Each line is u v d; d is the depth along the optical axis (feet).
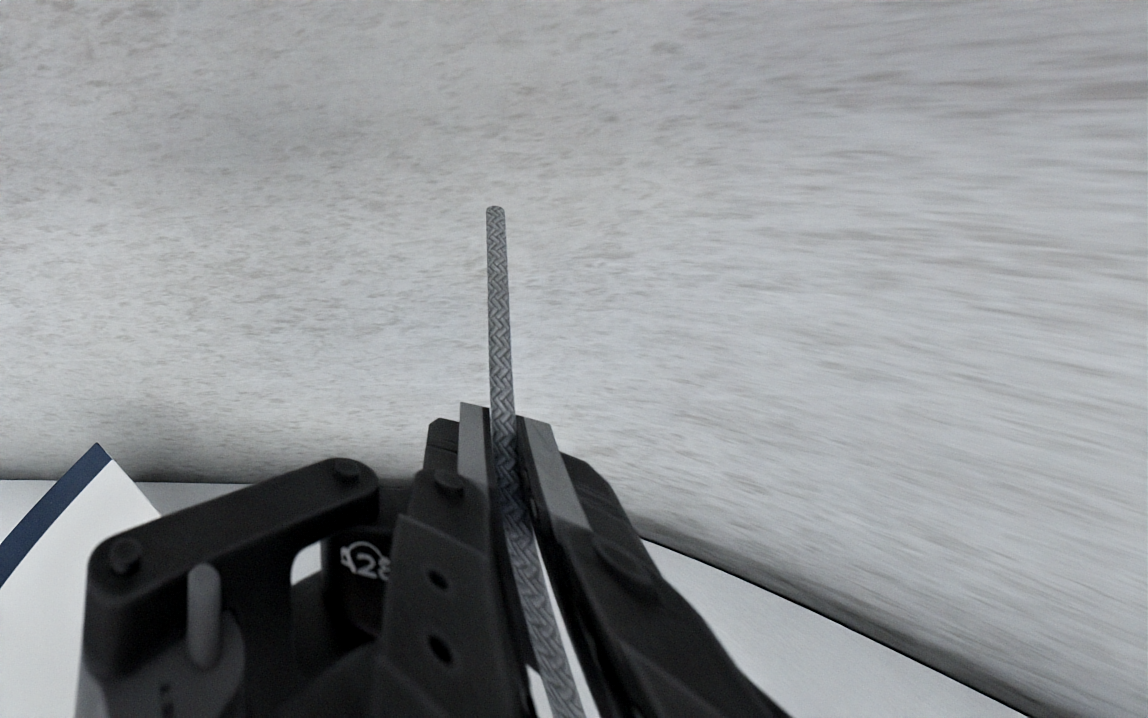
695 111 0.545
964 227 0.575
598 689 0.380
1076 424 0.655
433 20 0.532
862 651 0.811
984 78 0.513
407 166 0.618
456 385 0.794
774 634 0.809
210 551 0.324
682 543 0.862
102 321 0.820
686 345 0.694
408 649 0.268
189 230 0.708
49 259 0.767
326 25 0.548
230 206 0.680
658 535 0.867
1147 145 0.530
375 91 0.577
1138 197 0.549
